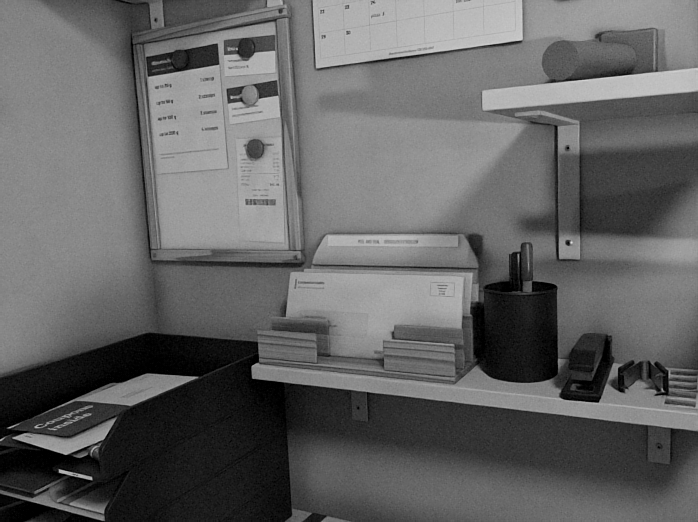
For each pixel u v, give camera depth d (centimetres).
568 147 78.6
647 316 77.8
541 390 71.3
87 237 100.5
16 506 88.2
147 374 102.5
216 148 101.8
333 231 95.4
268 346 85.7
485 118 83.3
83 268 100.0
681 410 63.8
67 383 94.8
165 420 76.7
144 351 107.6
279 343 84.8
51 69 94.6
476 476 90.3
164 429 76.6
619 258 78.3
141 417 73.4
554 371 75.1
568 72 56.0
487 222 85.0
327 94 92.9
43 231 93.9
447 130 85.8
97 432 79.0
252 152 97.8
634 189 76.6
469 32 82.3
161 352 107.7
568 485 84.7
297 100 95.2
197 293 108.5
